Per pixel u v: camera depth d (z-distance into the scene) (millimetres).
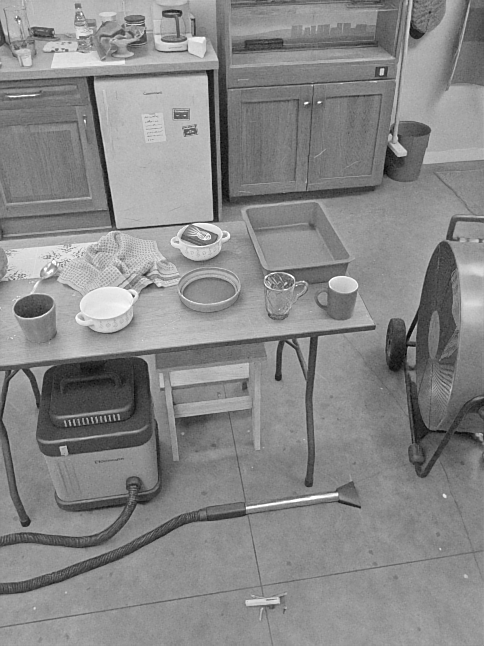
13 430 2334
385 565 1911
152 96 2961
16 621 1781
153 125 3051
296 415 2388
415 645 1726
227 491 2121
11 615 1794
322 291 1638
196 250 1849
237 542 1972
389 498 2097
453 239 2125
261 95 3246
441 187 3842
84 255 1891
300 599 1828
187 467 2199
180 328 1647
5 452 1879
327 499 2062
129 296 1653
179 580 1875
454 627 1764
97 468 1908
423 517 2040
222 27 3118
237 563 1917
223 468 2196
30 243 1977
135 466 1931
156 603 1820
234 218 3555
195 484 2143
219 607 1811
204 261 1894
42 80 2864
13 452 2254
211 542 1972
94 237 2004
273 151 3467
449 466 2199
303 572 1893
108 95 2925
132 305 1725
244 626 1768
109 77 2935
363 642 1733
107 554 1908
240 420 2369
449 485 2137
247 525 2019
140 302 1736
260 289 1781
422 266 3172
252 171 3524
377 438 2299
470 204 3654
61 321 1672
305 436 2307
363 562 1918
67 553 1945
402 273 3124
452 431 1899
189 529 2009
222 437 2305
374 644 1728
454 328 2406
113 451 1869
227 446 2272
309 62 3200
